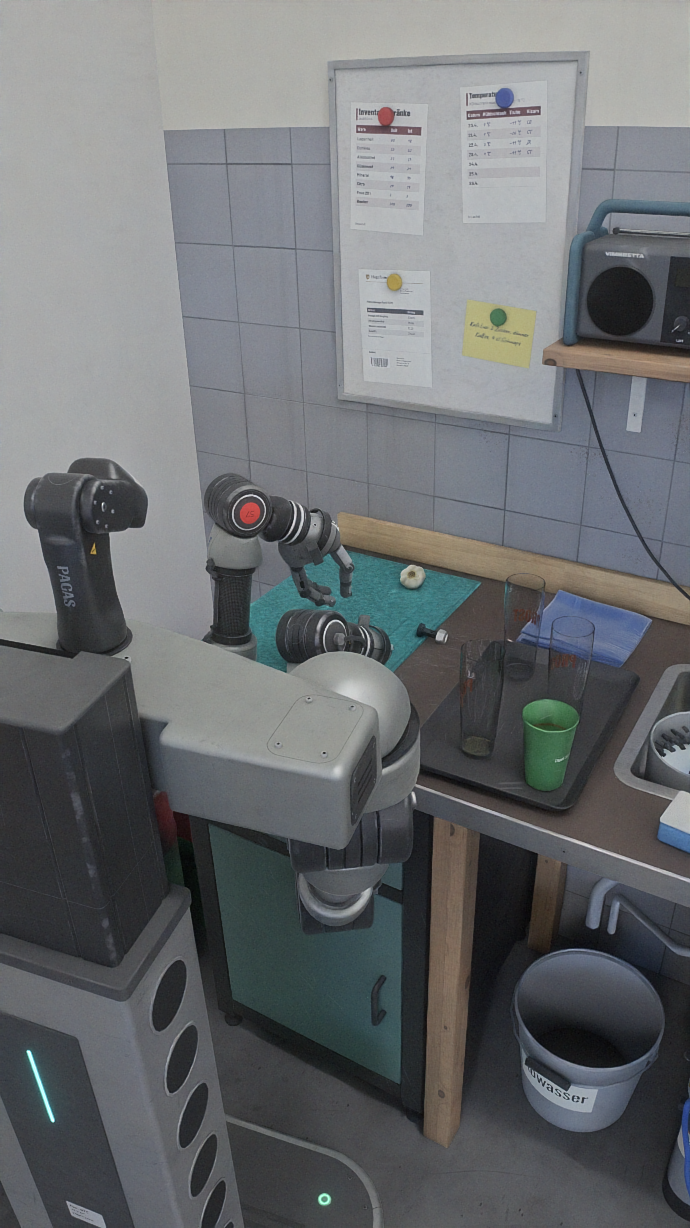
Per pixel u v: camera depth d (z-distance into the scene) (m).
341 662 0.829
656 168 1.395
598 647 1.596
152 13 1.708
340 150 1.627
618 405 1.592
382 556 1.964
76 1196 0.968
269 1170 1.494
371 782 0.751
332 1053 1.861
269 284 1.846
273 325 1.884
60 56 1.561
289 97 1.647
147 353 1.931
